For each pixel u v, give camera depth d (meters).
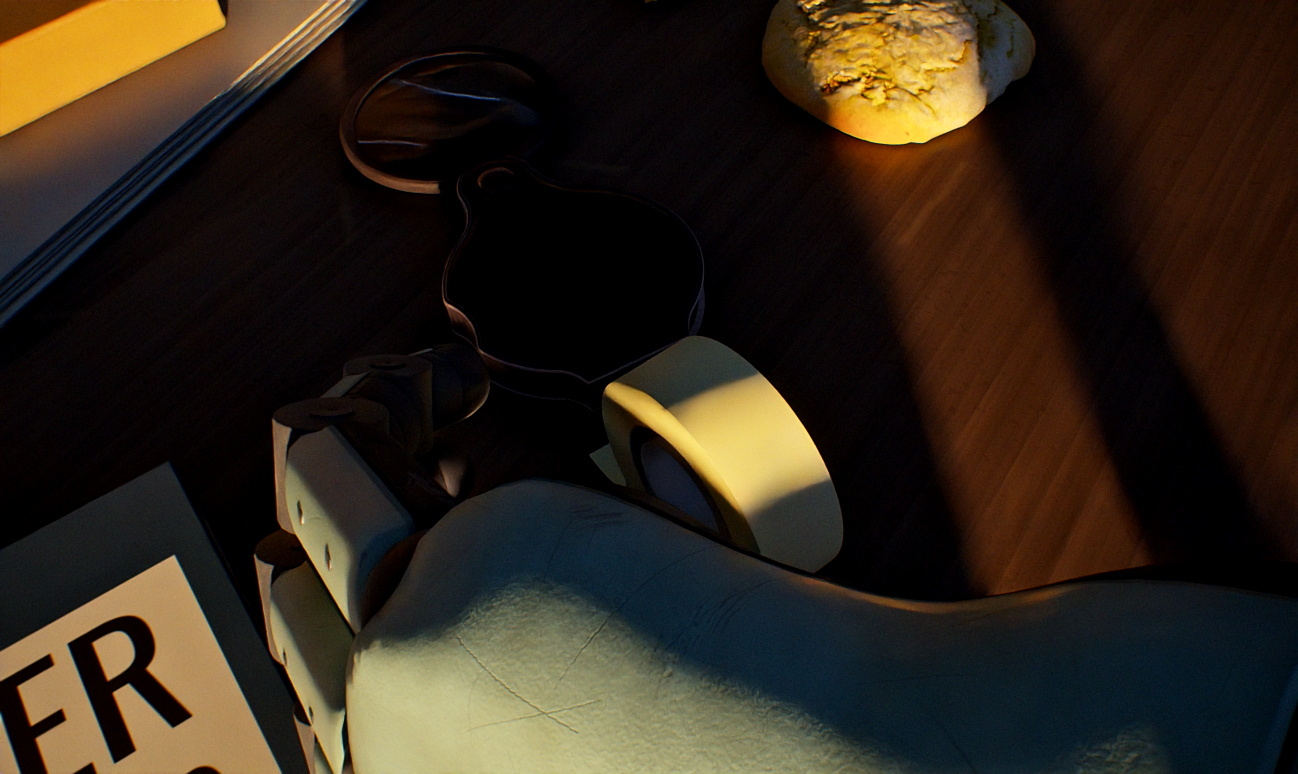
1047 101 0.335
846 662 0.080
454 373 0.182
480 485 0.257
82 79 0.343
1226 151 0.317
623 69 0.355
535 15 0.377
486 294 0.275
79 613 0.214
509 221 0.292
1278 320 0.277
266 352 0.286
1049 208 0.306
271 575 0.152
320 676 0.126
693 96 0.345
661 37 0.365
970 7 0.341
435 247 0.308
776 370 0.274
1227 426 0.258
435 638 0.095
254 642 0.208
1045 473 0.252
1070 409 0.263
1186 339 0.274
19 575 0.220
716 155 0.327
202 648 0.208
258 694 0.202
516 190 0.300
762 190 0.316
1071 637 0.073
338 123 0.345
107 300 0.301
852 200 0.312
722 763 0.080
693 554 0.093
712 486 0.200
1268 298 0.282
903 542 0.243
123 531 0.225
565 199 0.296
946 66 0.324
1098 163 0.316
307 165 0.333
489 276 0.279
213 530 0.250
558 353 0.262
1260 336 0.274
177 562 0.220
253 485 0.260
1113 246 0.296
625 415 0.221
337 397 0.154
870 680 0.078
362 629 0.103
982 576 0.236
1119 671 0.069
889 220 0.306
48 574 0.220
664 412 0.202
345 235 0.313
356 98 0.337
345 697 0.120
